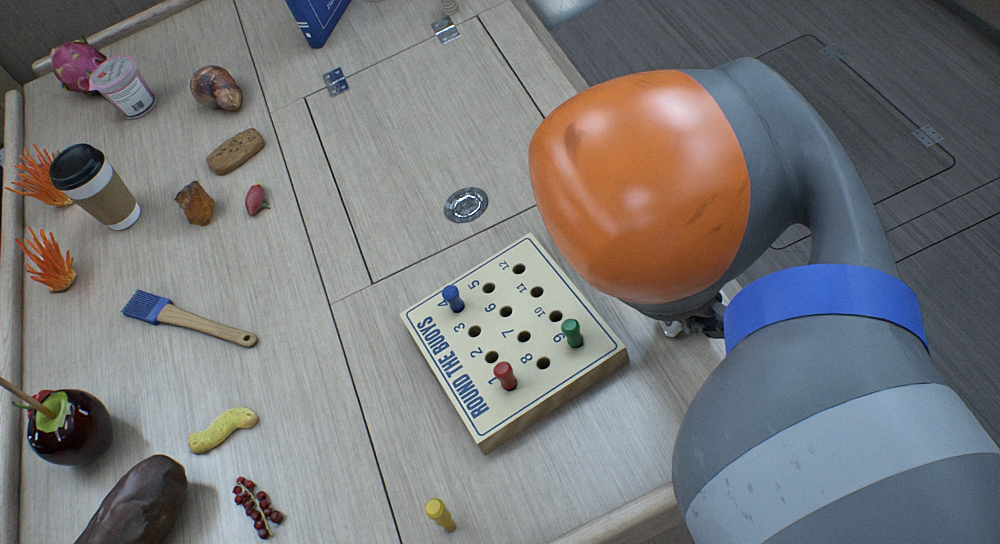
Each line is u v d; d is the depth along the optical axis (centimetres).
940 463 33.4
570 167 44.1
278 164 109.1
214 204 107.8
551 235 48.1
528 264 85.5
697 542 39.3
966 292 151.3
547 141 45.6
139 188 113.8
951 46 185.4
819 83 189.3
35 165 113.1
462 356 81.0
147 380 93.4
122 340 98.0
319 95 115.4
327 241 98.5
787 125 45.5
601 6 225.8
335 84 115.6
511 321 81.9
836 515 33.1
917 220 162.4
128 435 89.6
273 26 128.4
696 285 47.8
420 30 118.0
